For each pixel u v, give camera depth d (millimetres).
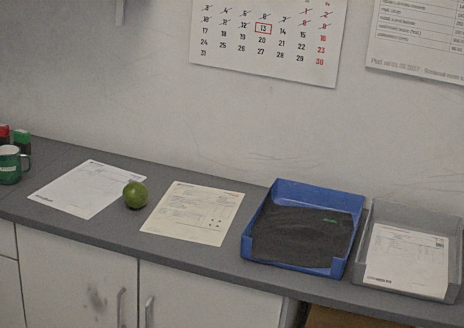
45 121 2092
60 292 1728
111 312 1697
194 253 1581
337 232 1717
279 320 1547
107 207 1739
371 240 1701
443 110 1699
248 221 1745
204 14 1785
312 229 1686
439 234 1759
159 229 1664
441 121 1712
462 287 1536
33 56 2010
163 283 1603
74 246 1644
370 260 1612
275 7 1719
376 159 1810
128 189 1711
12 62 2043
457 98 1675
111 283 1655
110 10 1870
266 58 1783
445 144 1733
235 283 1525
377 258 1623
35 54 2005
